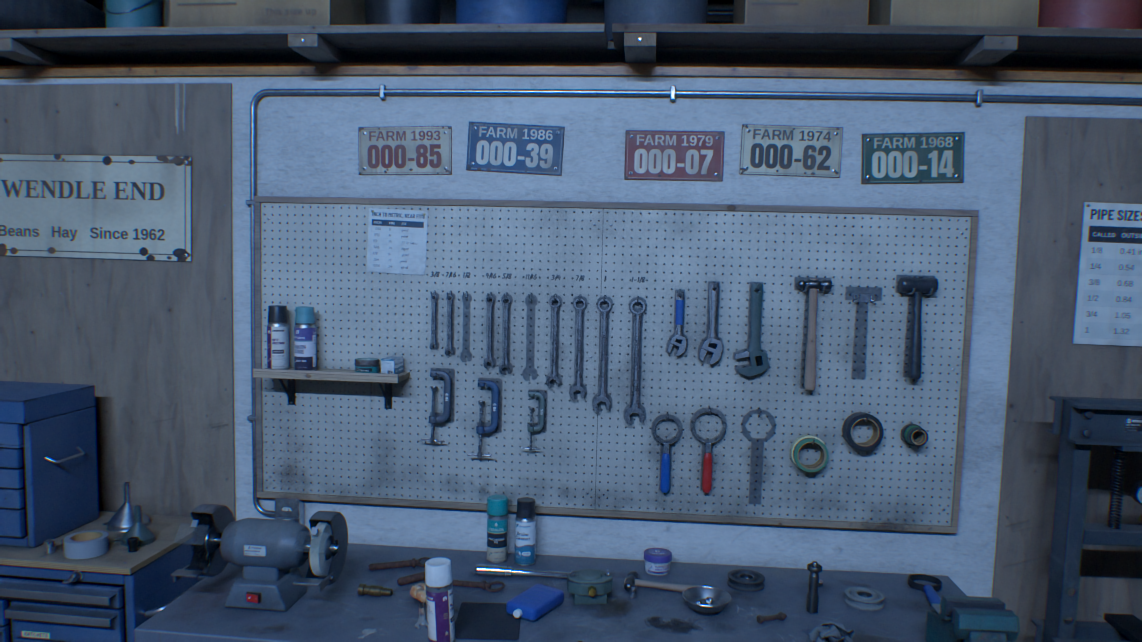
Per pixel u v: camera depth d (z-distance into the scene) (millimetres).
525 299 2536
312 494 2648
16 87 2649
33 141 2658
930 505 2500
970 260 2401
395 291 2572
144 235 2644
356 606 2176
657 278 2495
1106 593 2464
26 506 2335
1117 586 2459
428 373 2583
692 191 2488
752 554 2562
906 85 2407
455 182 2552
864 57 2467
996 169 2403
